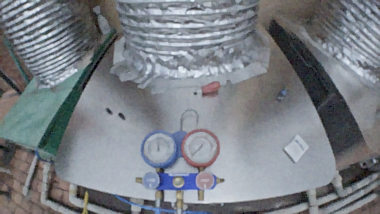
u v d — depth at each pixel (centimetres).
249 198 28.6
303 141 33.6
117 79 56.4
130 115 45.3
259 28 73.2
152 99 48.2
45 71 69.7
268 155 33.9
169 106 45.9
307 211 65.3
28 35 48.4
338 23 48.0
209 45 46.6
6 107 164.9
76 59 79.5
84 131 43.4
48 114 59.5
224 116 42.1
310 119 37.8
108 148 39.3
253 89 46.8
